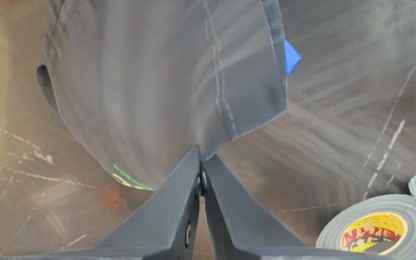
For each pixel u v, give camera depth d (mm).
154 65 136
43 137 340
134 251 65
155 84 136
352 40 292
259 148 348
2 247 420
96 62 166
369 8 279
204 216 396
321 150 350
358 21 284
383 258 56
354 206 386
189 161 108
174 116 130
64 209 389
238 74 101
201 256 431
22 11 278
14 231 406
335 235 370
